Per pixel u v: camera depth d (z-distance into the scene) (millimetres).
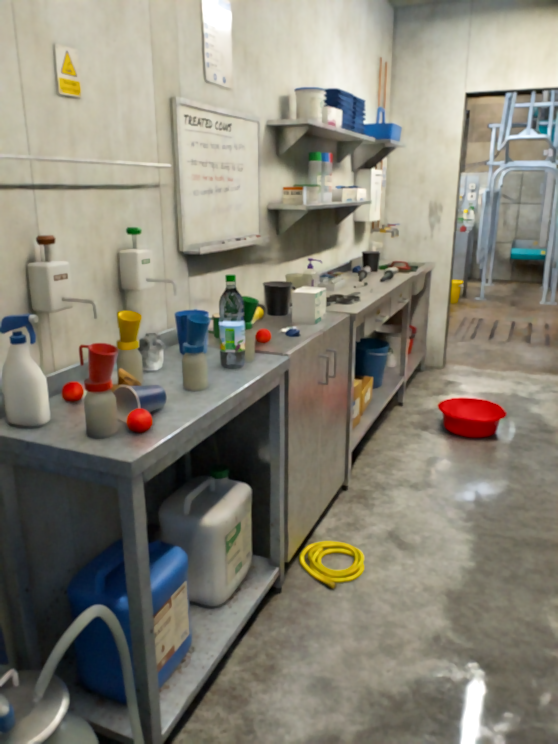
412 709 1708
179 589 1652
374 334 4439
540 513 2736
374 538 2542
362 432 3092
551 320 6726
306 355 2172
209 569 1894
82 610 1529
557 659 1888
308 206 2682
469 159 11086
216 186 2261
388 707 1714
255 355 1979
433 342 4912
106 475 1269
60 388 1613
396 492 2927
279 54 2674
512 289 8788
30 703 1169
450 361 5139
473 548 2471
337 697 1748
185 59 2008
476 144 10973
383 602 2149
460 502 2833
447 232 4639
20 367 1346
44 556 1653
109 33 1658
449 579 2275
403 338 3940
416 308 4892
